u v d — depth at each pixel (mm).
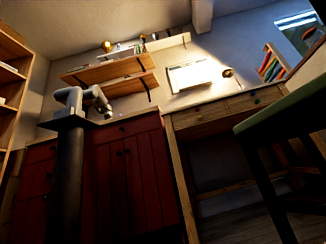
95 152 1064
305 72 914
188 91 1661
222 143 1383
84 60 2041
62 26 1755
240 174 1259
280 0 2156
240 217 951
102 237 847
